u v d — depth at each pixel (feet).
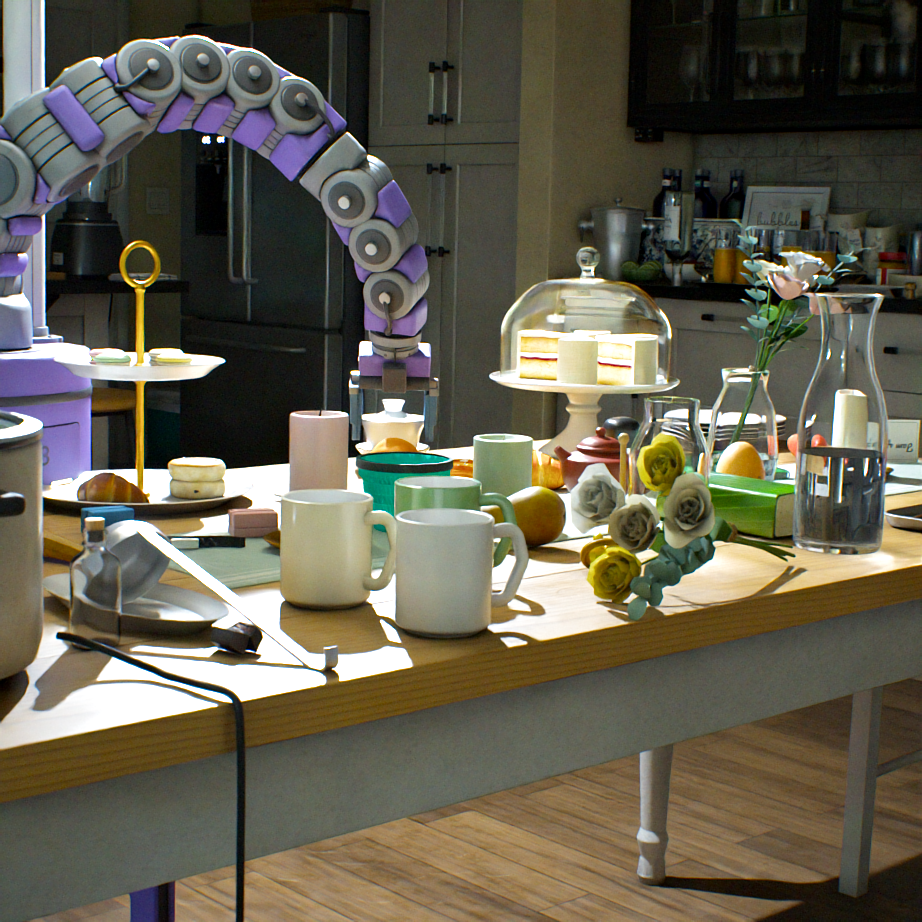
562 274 17.537
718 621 5.183
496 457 6.422
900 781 11.470
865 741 9.358
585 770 11.556
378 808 4.569
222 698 4.052
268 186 20.222
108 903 9.133
